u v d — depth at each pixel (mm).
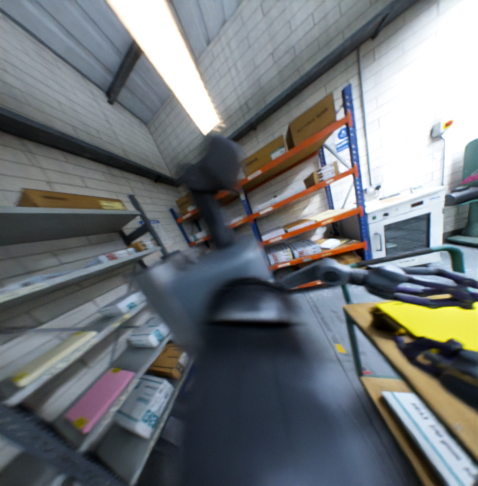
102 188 1179
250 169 1403
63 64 1204
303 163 1686
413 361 285
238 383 60
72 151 1018
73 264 865
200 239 1916
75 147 1000
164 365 931
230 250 205
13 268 666
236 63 1512
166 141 2088
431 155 1352
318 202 1803
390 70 1228
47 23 1030
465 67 1114
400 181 1491
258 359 69
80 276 609
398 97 1274
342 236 1707
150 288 227
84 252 933
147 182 1714
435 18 1071
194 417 53
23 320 647
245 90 1579
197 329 188
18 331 612
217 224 253
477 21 1027
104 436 745
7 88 839
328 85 1374
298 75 1408
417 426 478
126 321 1036
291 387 57
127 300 752
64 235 804
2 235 571
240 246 200
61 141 925
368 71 1266
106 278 1004
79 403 629
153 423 686
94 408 567
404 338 389
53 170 918
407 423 491
